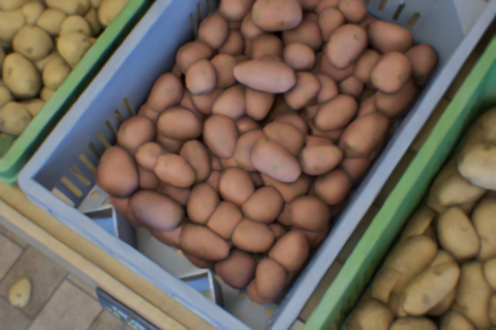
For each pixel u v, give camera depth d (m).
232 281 1.330
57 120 1.326
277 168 1.279
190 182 1.323
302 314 1.380
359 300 1.360
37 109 1.421
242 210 1.343
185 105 1.408
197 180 1.360
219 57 1.411
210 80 1.360
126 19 1.334
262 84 1.328
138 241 1.411
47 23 1.442
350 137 1.374
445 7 1.385
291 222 1.358
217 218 1.327
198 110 1.399
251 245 1.321
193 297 1.206
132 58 1.333
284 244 1.318
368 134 1.370
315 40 1.423
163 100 1.394
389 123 1.419
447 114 1.287
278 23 1.387
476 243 1.340
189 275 1.228
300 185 1.348
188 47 1.414
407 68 1.363
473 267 1.329
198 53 1.410
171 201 1.339
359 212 1.242
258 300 1.322
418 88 1.496
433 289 1.269
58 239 1.418
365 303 1.319
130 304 1.364
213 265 1.356
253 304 1.385
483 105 1.446
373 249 1.249
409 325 1.301
